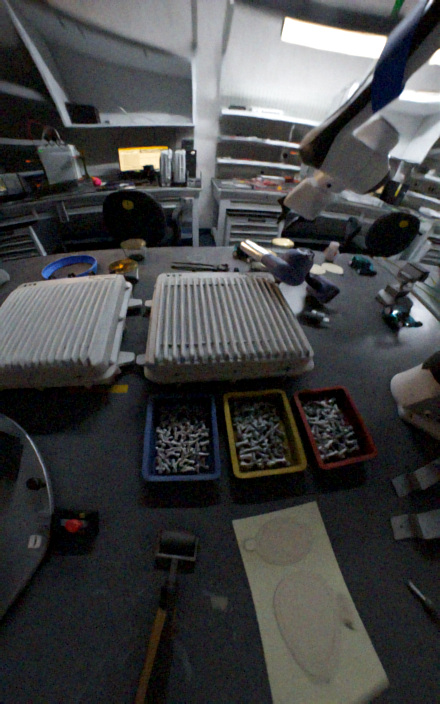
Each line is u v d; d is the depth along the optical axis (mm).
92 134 1644
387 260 931
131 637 184
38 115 1486
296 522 281
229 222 2025
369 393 446
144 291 631
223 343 389
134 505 287
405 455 355
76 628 186
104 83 1399
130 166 1852
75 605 194
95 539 244
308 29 1126
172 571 214
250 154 2037
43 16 1134
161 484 313
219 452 354
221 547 255
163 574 221
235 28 1309
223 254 816
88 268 703
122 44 1165
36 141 1492
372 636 195
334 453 345
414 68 197
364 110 229
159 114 1596
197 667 177
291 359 393
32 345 356
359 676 183
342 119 245
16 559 198
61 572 209
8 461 256
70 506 271
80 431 357
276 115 1543
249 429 370
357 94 228
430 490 306
